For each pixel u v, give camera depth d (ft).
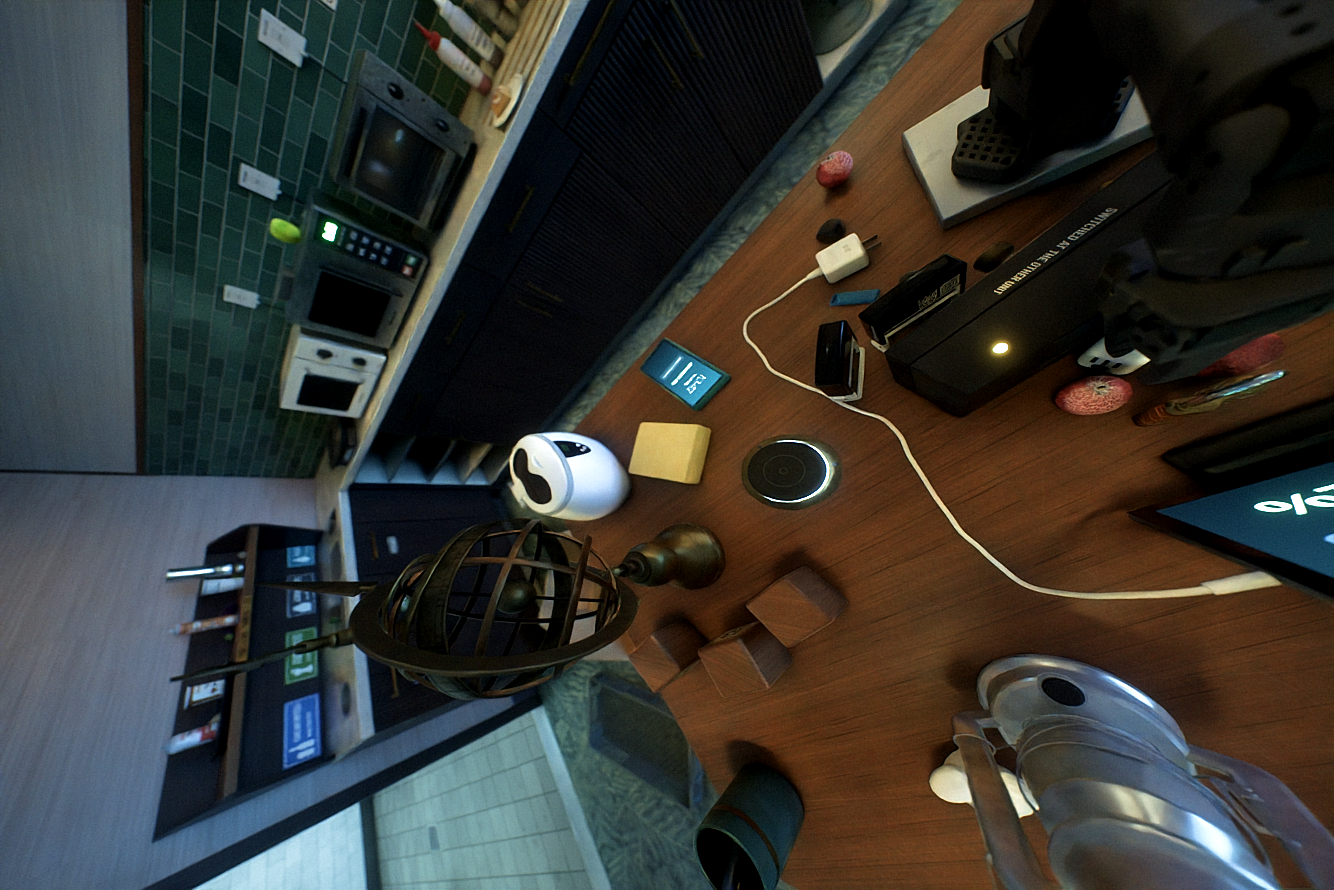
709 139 4.159
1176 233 0.395
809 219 1.393
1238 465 0.692
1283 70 0.306
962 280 0.922
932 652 1.016
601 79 3.345
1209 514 0.658
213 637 5.073
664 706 5.011
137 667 4.538
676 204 4.632
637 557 1.291
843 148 1.340
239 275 4.600
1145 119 0.838
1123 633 0.811
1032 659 0.875
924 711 1.012
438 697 4.683
